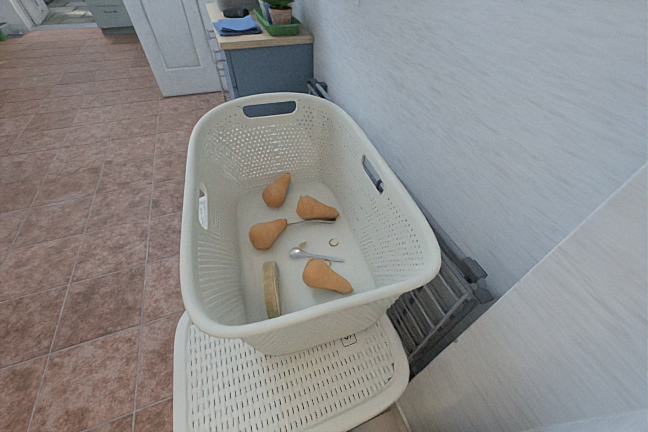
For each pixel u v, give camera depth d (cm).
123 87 275.0
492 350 43.2
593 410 30.4
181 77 255.3
